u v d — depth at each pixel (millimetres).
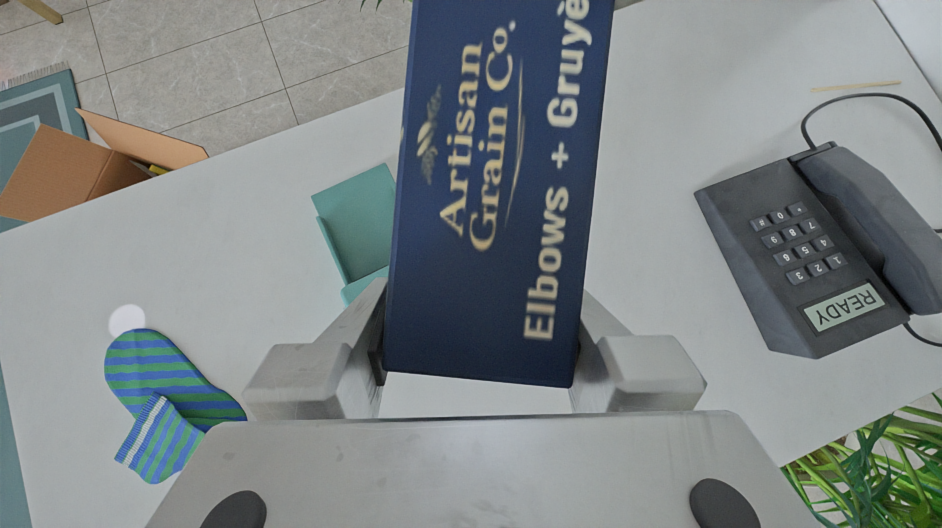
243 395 53
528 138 69
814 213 342
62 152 865
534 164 69
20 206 827
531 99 69
